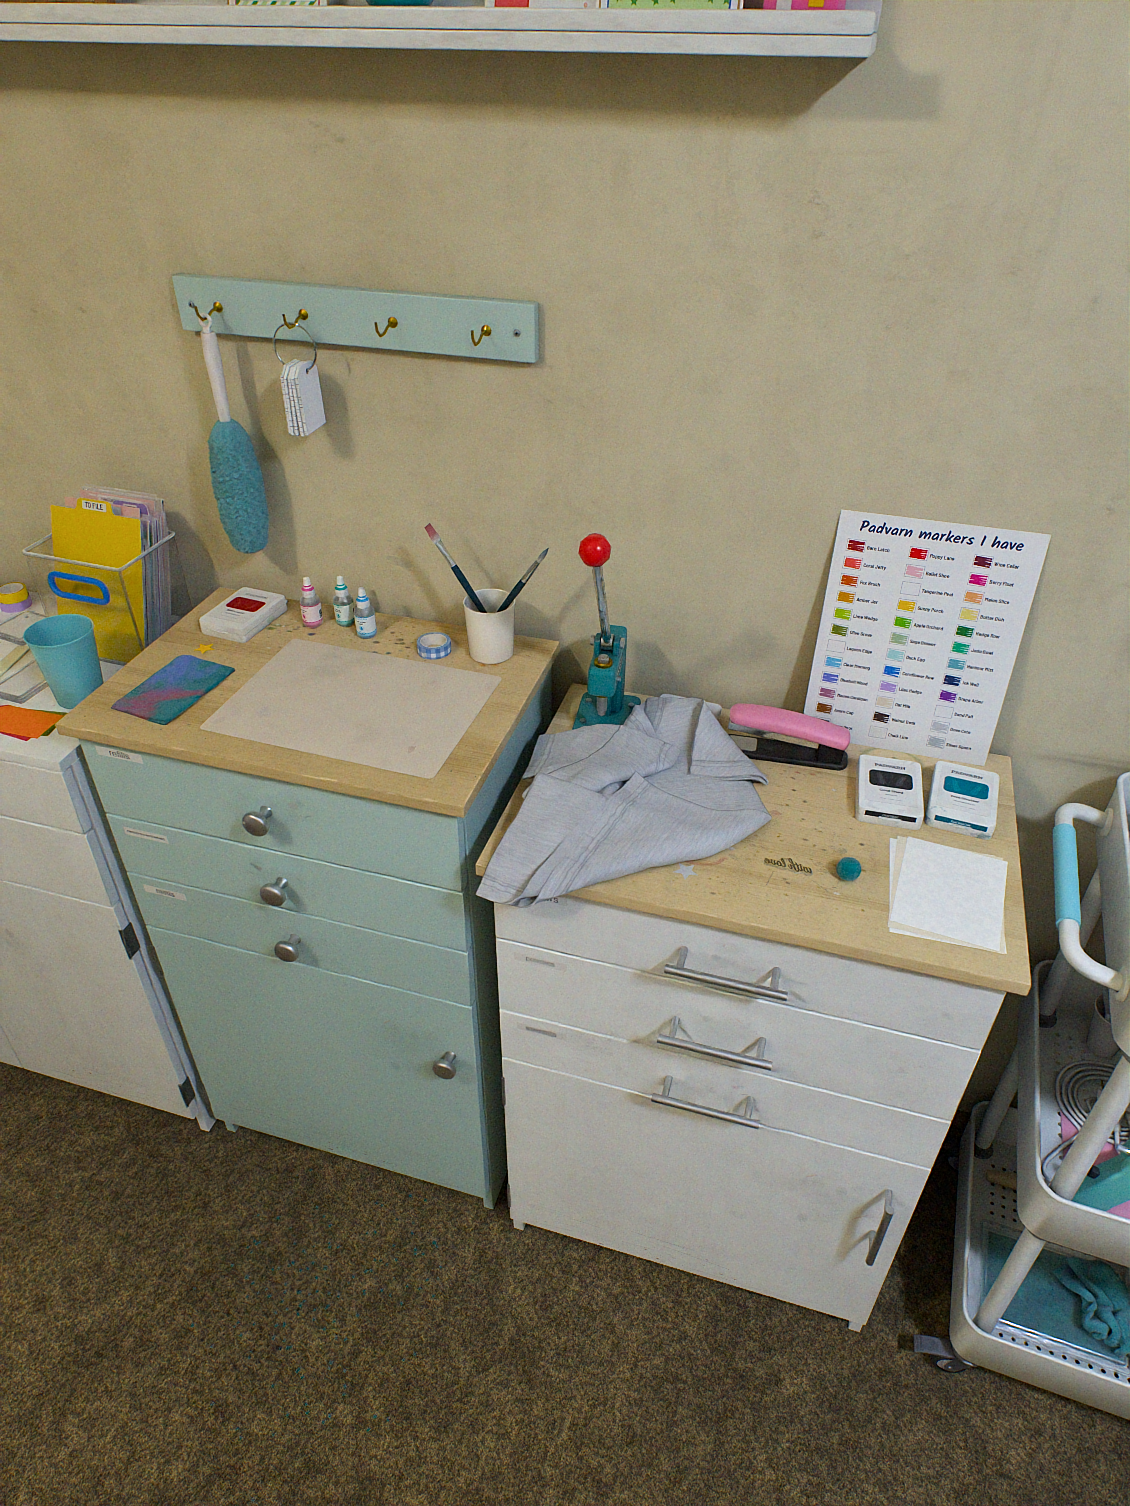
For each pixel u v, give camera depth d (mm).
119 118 1078
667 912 1004
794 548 1140
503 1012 1202
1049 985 1332
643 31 825
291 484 1287
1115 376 947
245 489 1236
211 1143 1661
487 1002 1309
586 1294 1471
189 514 1363
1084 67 824
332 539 1318
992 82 847
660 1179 1316
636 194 975
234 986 1378
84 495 1339
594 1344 1417
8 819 1279
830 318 989
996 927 976
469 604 1238
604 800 1075
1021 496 1035
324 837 1137
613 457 1139
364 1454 1310
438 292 1087
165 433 1297
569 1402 1359
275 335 1123
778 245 965
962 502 1056
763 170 932
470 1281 1485
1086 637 1101
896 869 1041
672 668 1281
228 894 1255
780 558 1152
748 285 993
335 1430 1331
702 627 1234
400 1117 1454
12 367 1307
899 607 1127
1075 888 1027
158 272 1169
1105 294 911
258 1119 1587
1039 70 833
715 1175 1273
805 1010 1048
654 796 1113
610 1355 1406
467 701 1178
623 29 827
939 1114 1080
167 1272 1494
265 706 1168
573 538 1214
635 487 1152
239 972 1353
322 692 1192
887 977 984
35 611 1466
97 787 1205
